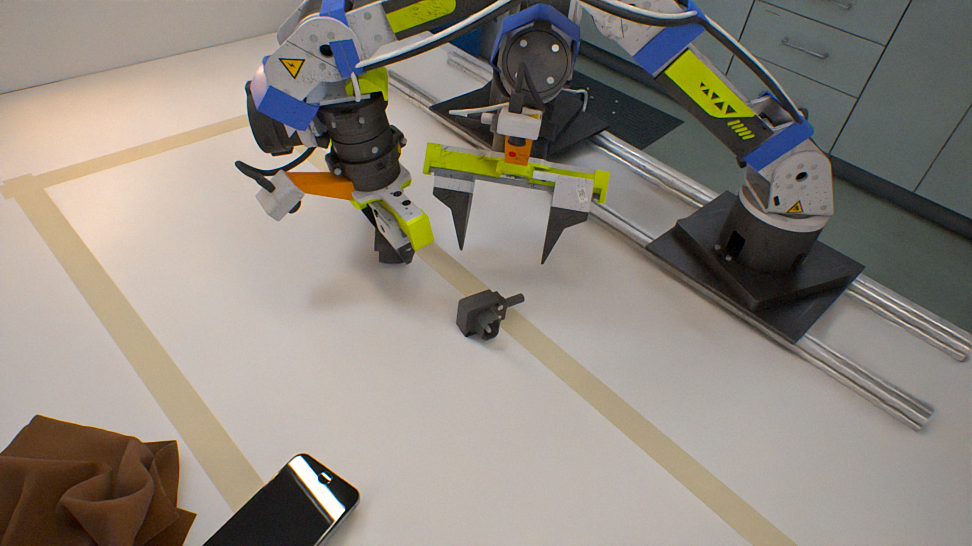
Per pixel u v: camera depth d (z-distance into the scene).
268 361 0.617
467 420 0.593
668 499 0.557
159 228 0.737
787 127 0.623
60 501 0.446
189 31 1.035
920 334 0.738
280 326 0.651
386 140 0.625
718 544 0.533
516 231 0.804
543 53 0.587
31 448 0.517
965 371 0.711
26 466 0.472
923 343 0.736
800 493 0.576
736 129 0.621
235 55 1.060
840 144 2.567
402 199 0.633
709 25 0.549
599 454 0.582
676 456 0.590
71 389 0.572
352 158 0.620
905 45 2.286
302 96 0.566
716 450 0.599
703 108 0.603
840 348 0.715
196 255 0.711
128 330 0.626
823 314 0.753
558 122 0.932
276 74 0.551
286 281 0.697
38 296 0.645
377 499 0.528
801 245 0.708
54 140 0.836
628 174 0.928
